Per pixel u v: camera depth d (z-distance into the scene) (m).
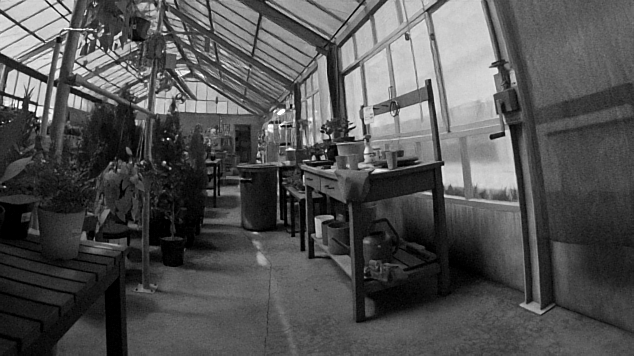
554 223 0.845
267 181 3.208
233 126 14.721
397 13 2.838
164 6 2.253
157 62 1.979
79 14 0.958
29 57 6.092
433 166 1.542
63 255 0.457
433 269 1.305
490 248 1.327
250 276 1.785
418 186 1.509
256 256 2.197
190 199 2.543
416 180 1.523
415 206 2.178
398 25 2.807
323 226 1.959
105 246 0.586
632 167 0.614
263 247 2.433
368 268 1.345
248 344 0.994
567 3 0.992
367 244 1.495
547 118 0.995
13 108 5.844
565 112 0.924
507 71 1.363
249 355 0.913
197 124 14.416
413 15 2.547
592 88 0.842
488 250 1.337
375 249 1.464
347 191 1.413
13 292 0.287
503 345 0.722
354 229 1.358
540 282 0.891
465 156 1.745
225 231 2.930
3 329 0.207
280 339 1.038
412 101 1.913
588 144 0.811
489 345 0.749
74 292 0.346
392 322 1.090
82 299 0.371
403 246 1.670
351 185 1.425
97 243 0.594
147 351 0.855
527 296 0.930
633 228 0.562
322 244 1.919
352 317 1.193
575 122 0.878
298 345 0.987
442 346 0.829
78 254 0.501
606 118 0.762
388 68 2.948
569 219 0.786
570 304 0.765
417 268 1.330
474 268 1.399
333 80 3.960
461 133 1.798
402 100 2.042
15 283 0.312
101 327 0.947
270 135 7.195
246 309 1.321
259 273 1.842
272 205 3.141
